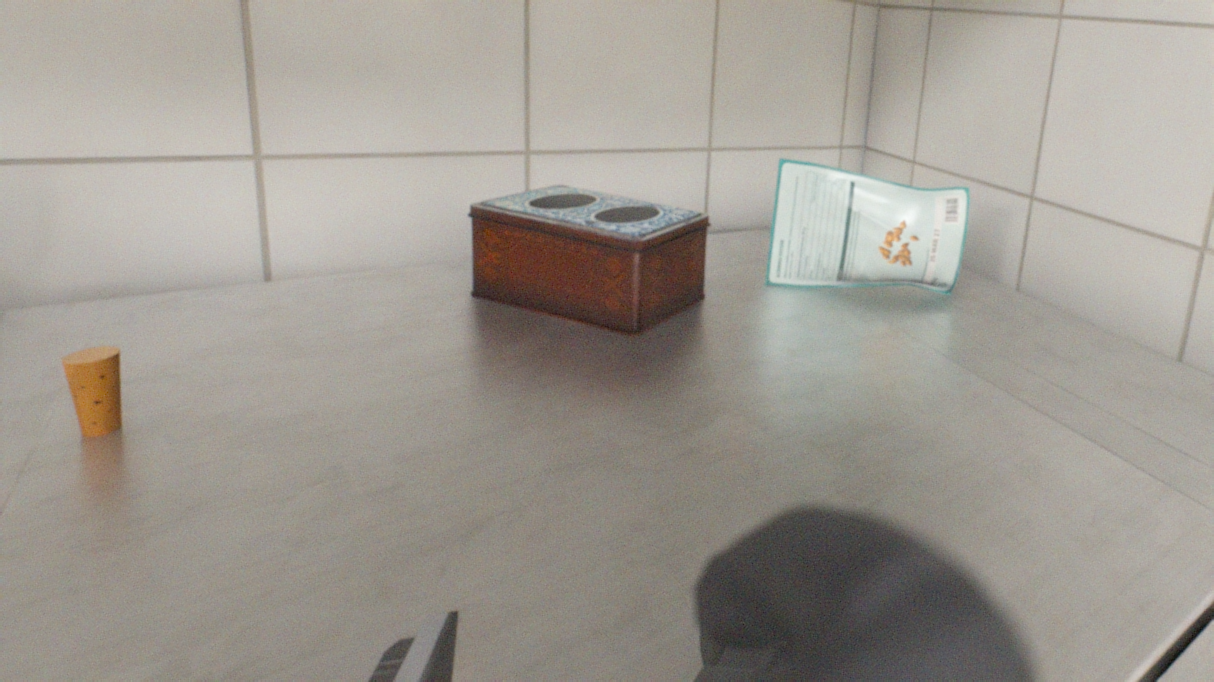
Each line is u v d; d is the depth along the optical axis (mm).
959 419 484
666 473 390
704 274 635
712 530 350
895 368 548
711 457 409
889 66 942
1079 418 505
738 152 860
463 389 448
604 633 285
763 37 846
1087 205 721
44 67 478
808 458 419
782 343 568
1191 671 306
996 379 550
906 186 690
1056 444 467
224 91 541
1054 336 650
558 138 714
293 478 351
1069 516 394
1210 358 633
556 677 264
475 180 672
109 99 502
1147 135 667
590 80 722
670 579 317
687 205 830
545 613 291
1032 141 769
